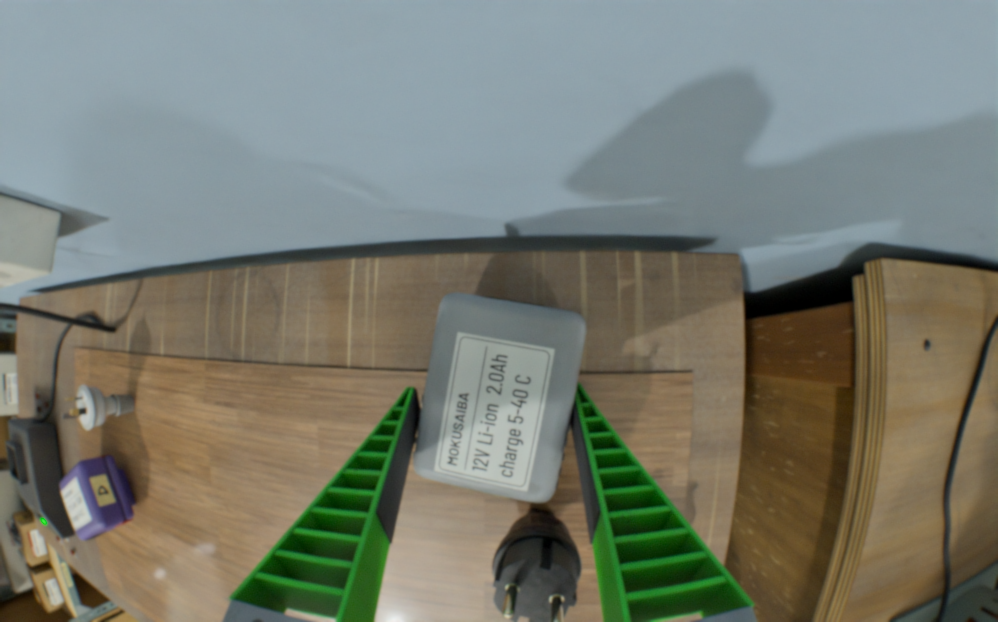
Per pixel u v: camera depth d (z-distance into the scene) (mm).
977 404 148
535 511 209
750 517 429
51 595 635
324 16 64
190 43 61
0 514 619
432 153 135
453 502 222
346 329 241
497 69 88
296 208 183
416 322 235
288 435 241
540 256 227
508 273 229
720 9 58
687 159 129
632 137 118
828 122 86
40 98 54
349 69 84
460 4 65
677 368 211
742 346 206
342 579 104
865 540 161
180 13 51
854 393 261
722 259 211
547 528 162
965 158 71
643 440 209
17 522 620
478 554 217
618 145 125
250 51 70
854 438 199
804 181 129
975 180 80
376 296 240
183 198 152
